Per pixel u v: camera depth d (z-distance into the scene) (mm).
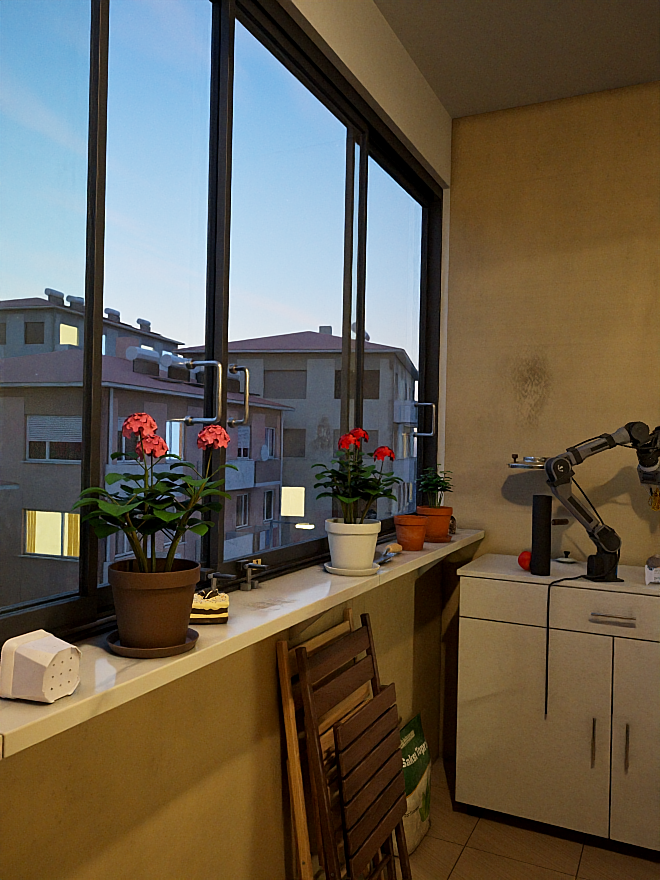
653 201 2542
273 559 1733
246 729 1554
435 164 2692
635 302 2565
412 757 2217
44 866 1054
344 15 1941
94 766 1143
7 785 992
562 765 2245
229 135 1528
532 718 2287
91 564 1188
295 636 1716
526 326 2734
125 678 977
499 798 2331
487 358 2800
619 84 2574
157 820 1287
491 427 2790
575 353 2655
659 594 2133
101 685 947
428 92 2601
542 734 2272
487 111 2803
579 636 2226
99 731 1151
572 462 2258
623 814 2165
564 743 2243
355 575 1766
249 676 1561
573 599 2237
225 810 1486
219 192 1527
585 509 2259
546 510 2322
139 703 1237
